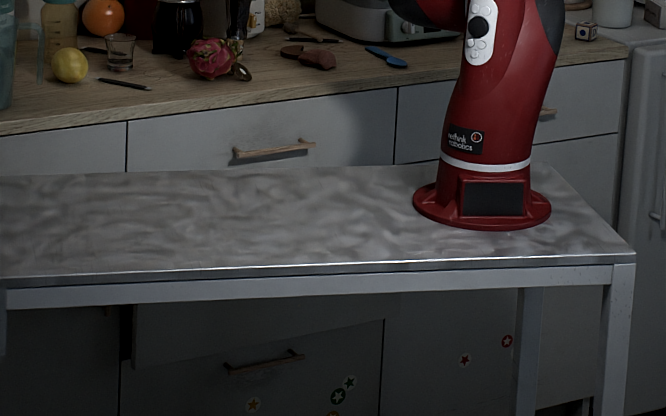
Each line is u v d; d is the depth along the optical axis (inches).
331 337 130.61
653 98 140.01
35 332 117.55
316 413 131.48
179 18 128.24
